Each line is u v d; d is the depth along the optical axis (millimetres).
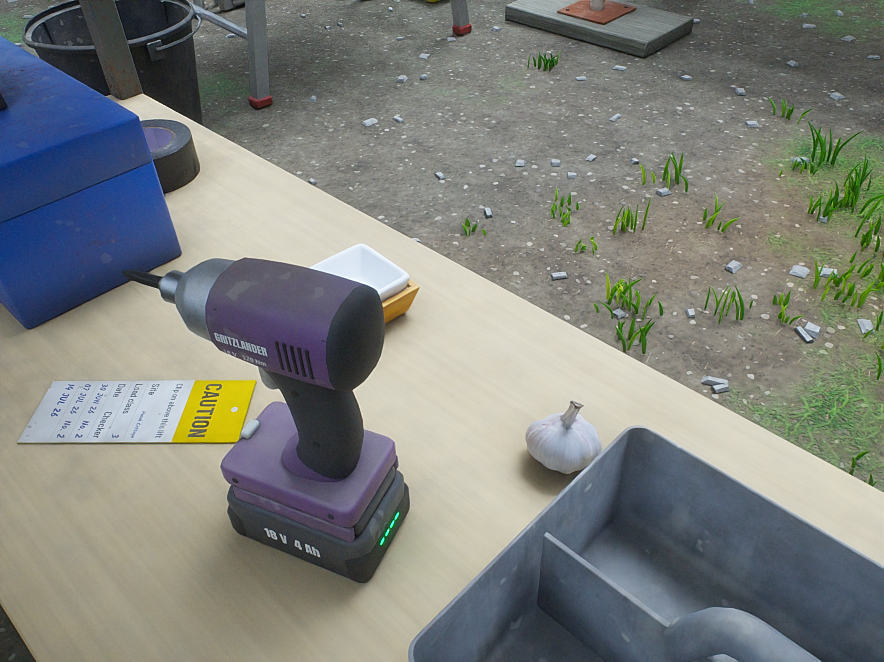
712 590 542
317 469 520
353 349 422
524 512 602
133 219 824
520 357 739
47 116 780
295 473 529
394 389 711
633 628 458
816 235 1257
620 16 1958
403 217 1343
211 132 1134
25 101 810
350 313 416
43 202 745
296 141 1580
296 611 545
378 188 1423
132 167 796
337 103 1715
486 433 666
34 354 767
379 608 544
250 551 584
